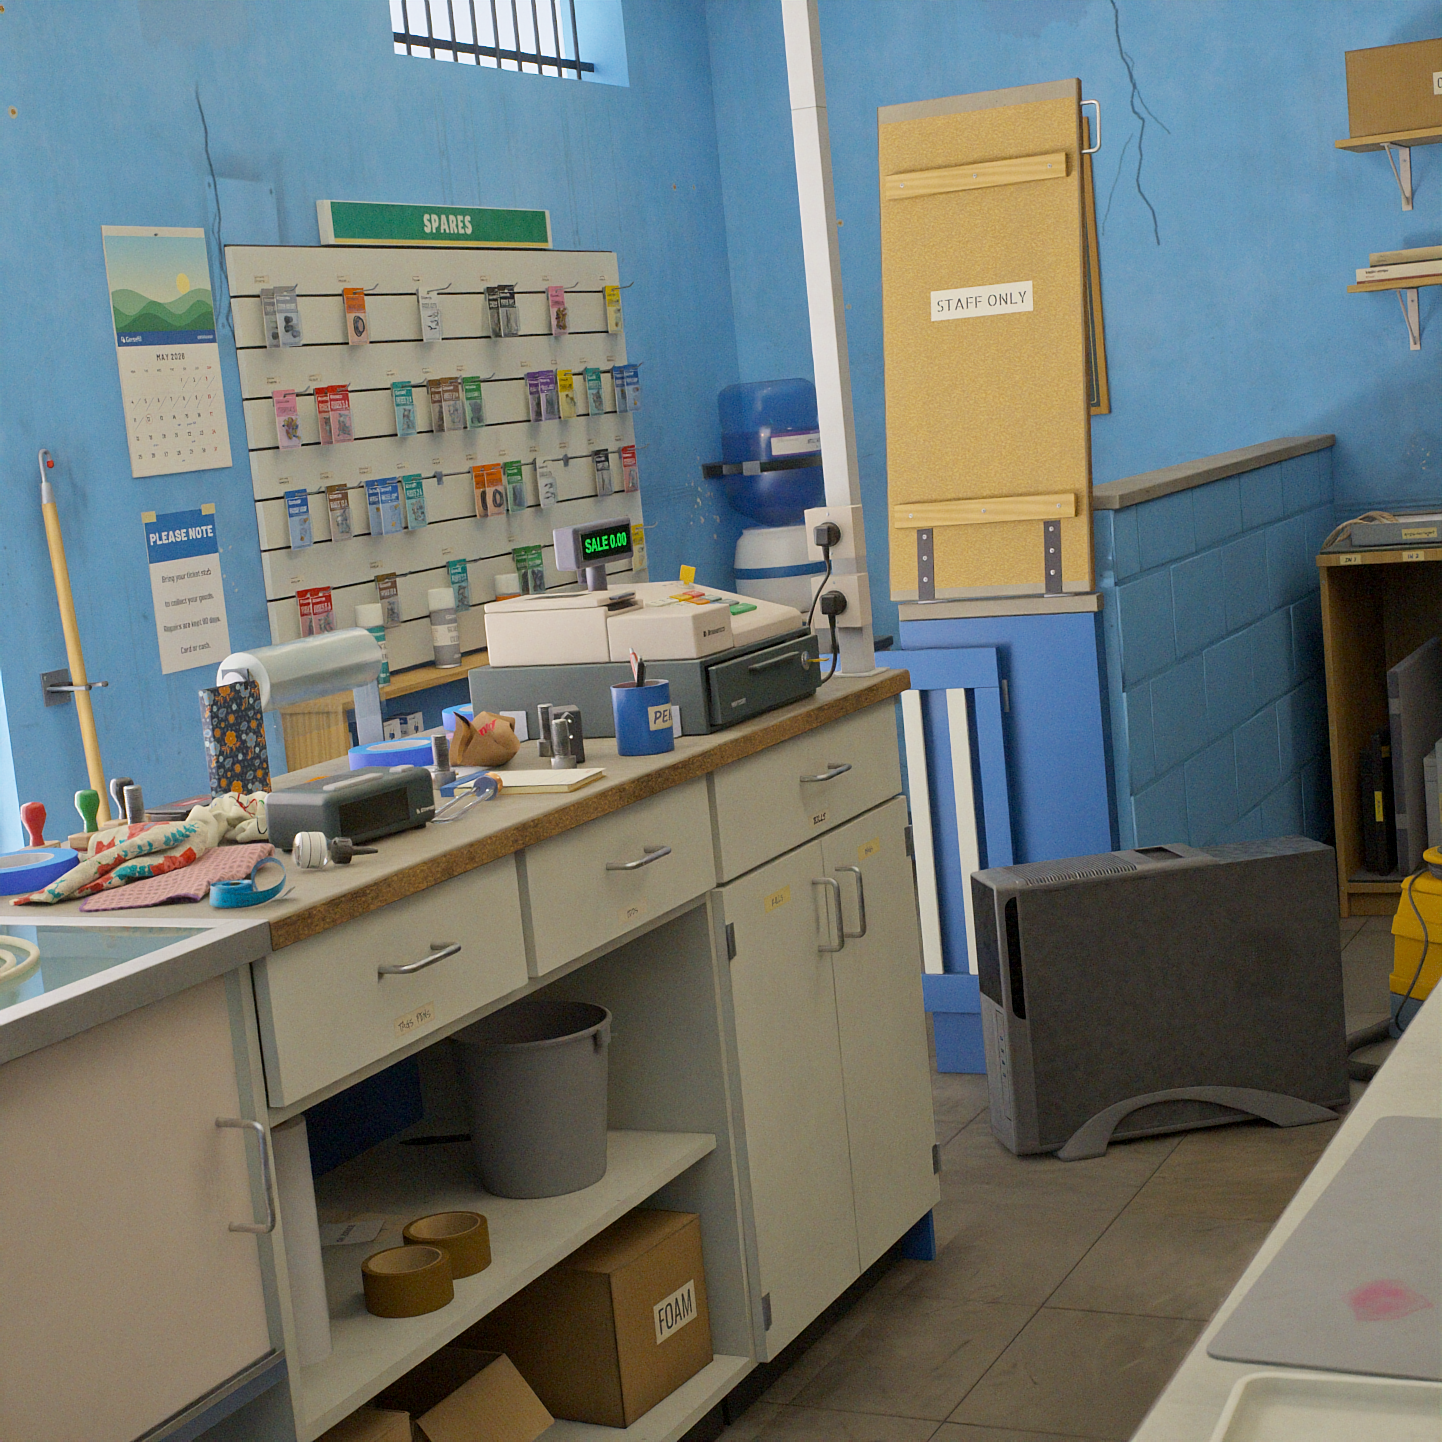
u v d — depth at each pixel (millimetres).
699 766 3024
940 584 4594
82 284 4416
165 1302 2169
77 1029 2001
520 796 2802
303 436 4974
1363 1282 1442
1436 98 5688
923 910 4713
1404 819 5653
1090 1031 4179
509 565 5686
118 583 4483
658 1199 3216
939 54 6465
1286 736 5675
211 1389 2218
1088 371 4484
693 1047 3155
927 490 4604
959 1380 3322
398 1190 3054
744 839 3175
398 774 2616
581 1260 3037
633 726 3023
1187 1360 1363
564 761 2920
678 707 3156
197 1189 2212
